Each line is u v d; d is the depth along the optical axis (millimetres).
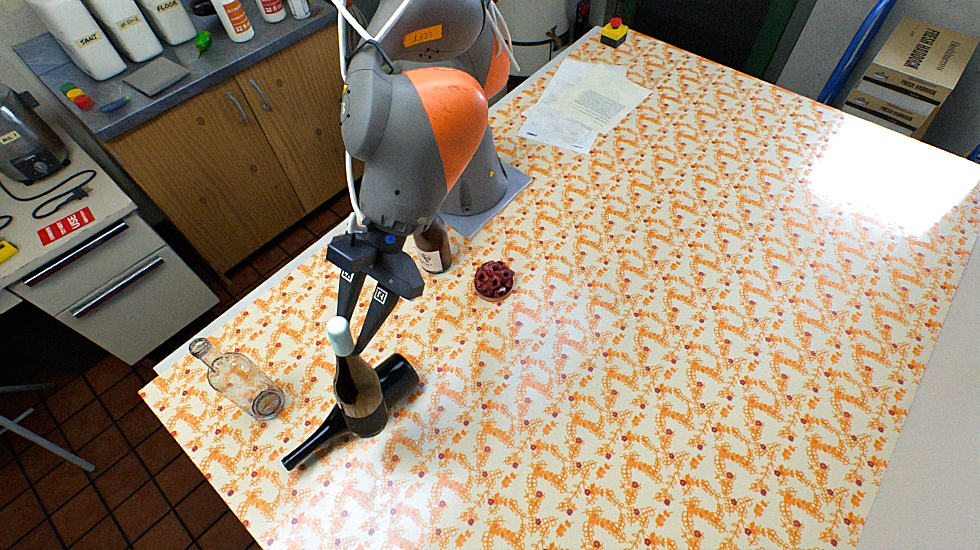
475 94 569
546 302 1195
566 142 1511
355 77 547
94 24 1539
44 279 1492
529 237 1309
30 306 1982
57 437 1878
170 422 1052
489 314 1180
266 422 1046
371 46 554
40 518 1719
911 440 945
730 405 1042
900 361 1088
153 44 1680
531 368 1100
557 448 1001
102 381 2002
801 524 914
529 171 1446
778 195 1370
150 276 1748
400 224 610
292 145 2070
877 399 1042
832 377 1071
